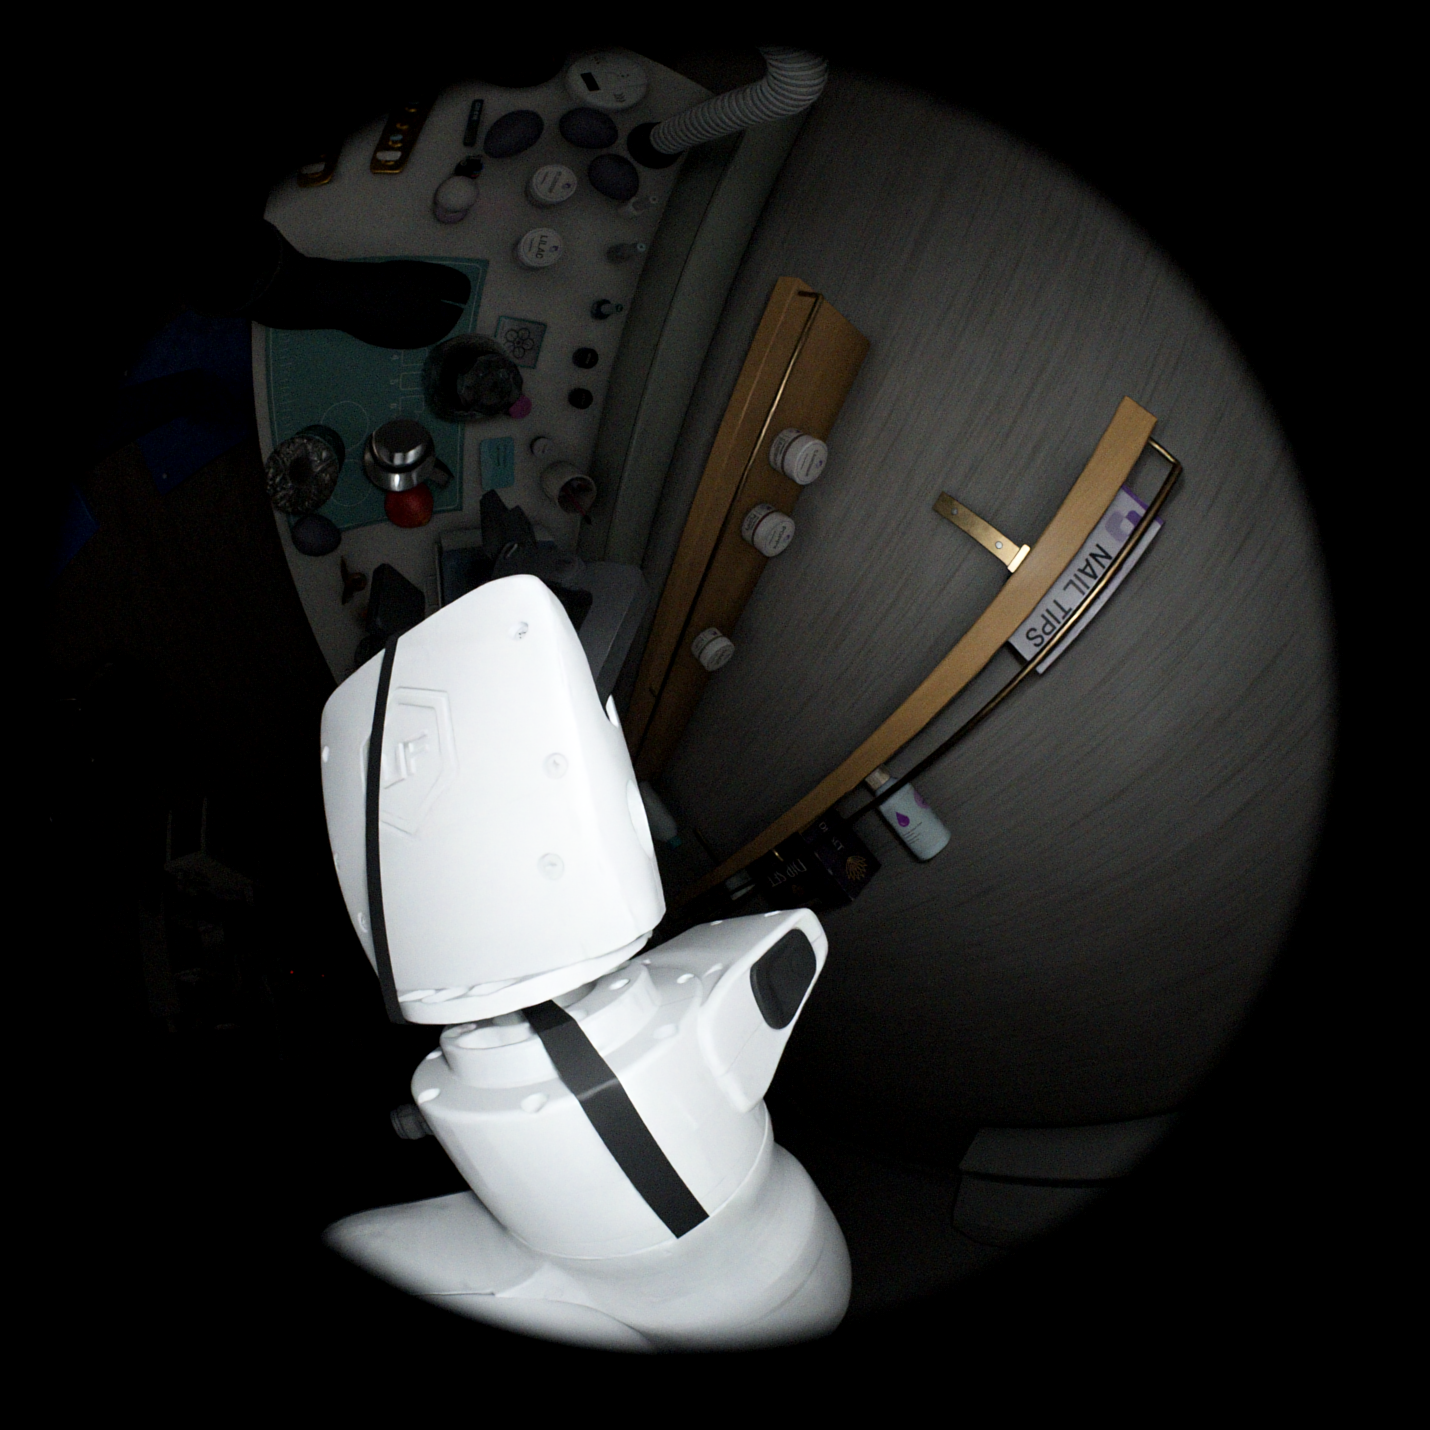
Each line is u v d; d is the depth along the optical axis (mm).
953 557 268
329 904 2048
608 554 584
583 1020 57
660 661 464
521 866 63
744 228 230
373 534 400
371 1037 2397
